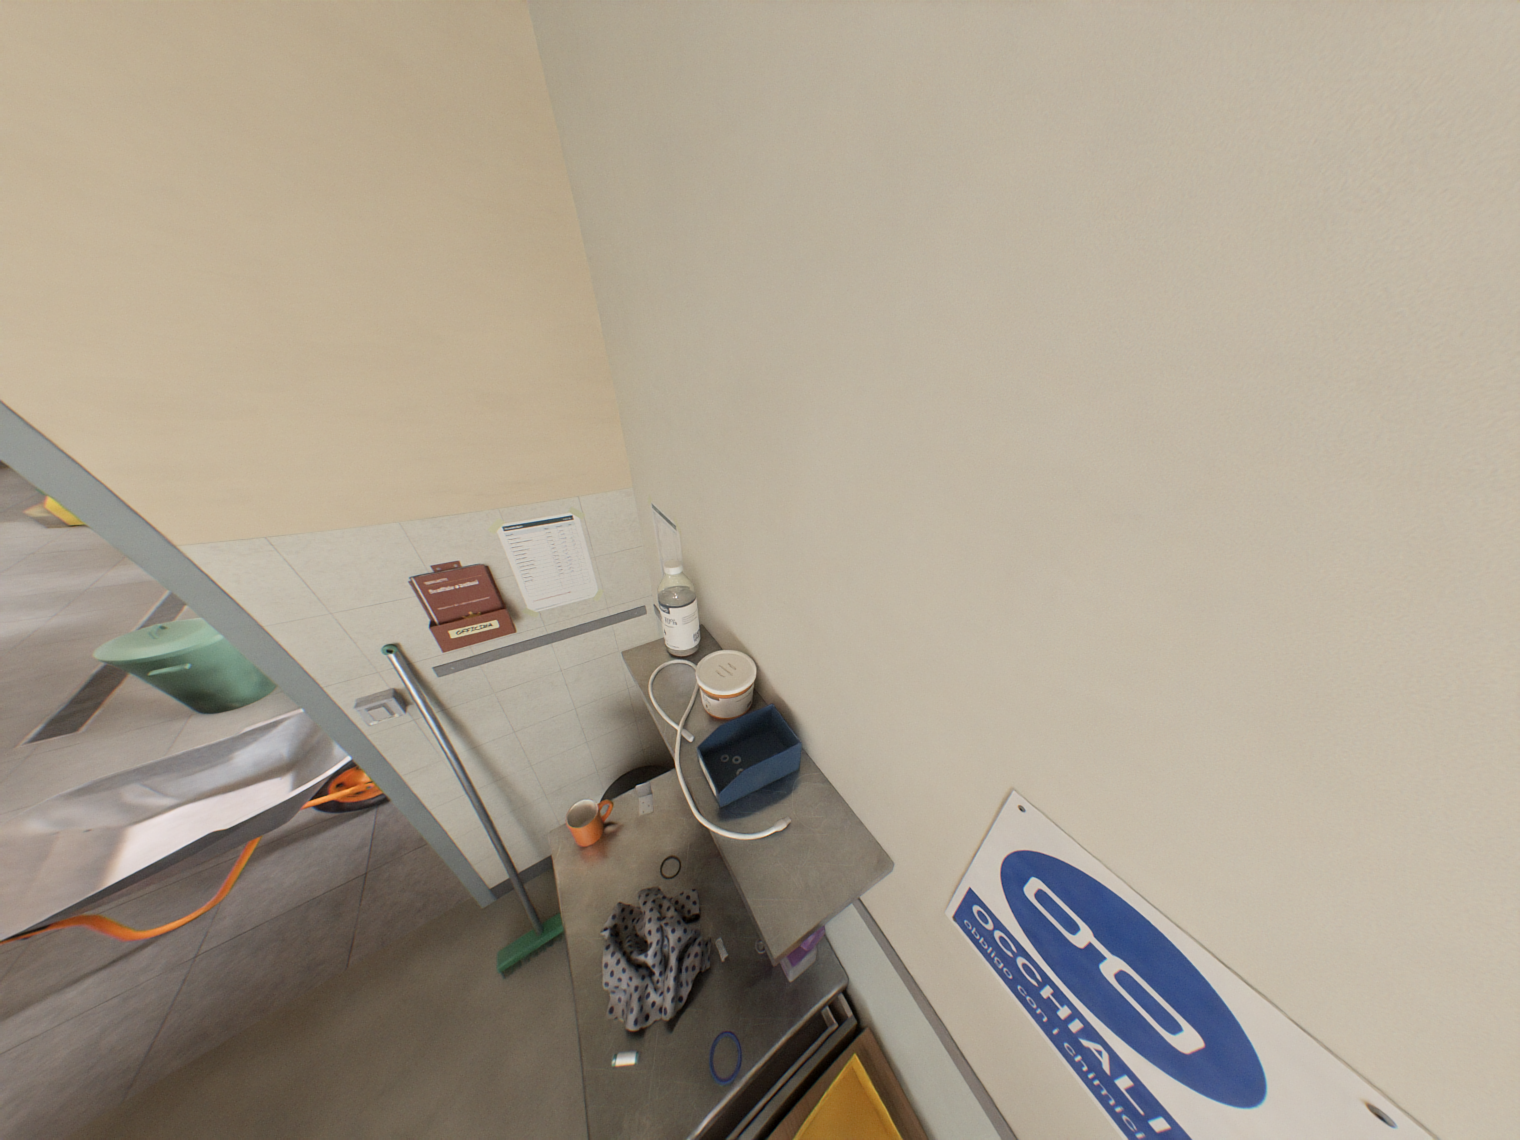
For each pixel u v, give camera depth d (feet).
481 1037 5.485
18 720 9.459
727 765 2.623
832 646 2.083
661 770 6.166
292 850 7.225
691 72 1.766
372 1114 5.180
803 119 1.386
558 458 3.904
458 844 5.618
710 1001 3.155
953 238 1.099
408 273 3.015
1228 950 1.108
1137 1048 1.392
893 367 1.326
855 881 2.142
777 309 1.699
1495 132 0.648
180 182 2.619
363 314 3.011
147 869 5.725
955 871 1.823
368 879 6.823
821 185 1.383
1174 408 0.863
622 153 2.402
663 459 3.335
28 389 2.740
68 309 2.669
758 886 2.119
